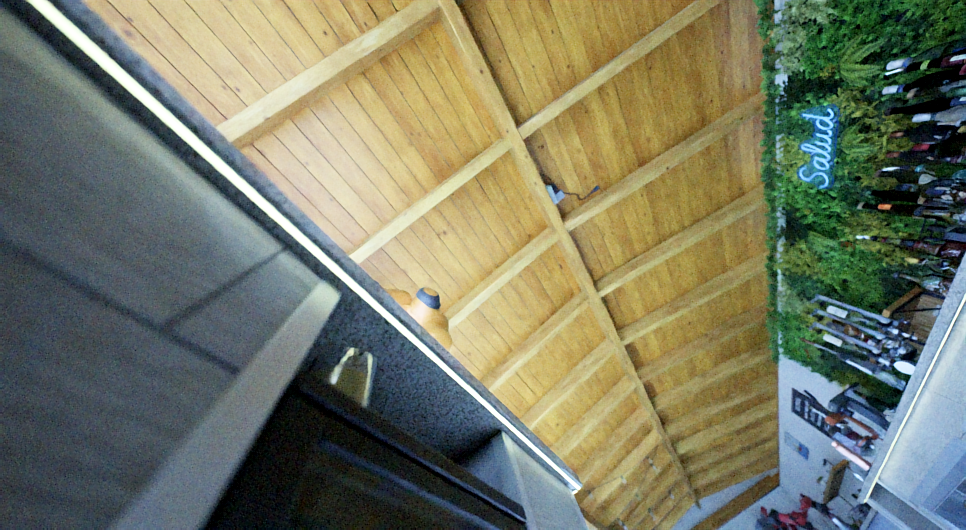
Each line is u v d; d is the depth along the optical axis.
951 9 1.080
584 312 2.820
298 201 1.581
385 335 0.389
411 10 1.395
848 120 1.512
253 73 1.351
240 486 0.148
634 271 2.502
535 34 1.689
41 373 0.115
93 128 0.197
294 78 1.300
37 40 0.200
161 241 0.190
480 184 1.978
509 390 2.734
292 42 1.372
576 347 2.937
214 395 0.163
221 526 0.132
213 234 0.231
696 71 1.923
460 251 2.072
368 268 1.847
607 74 1.712
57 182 0.159
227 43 1.287
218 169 0.265
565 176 2.145
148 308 0.160
